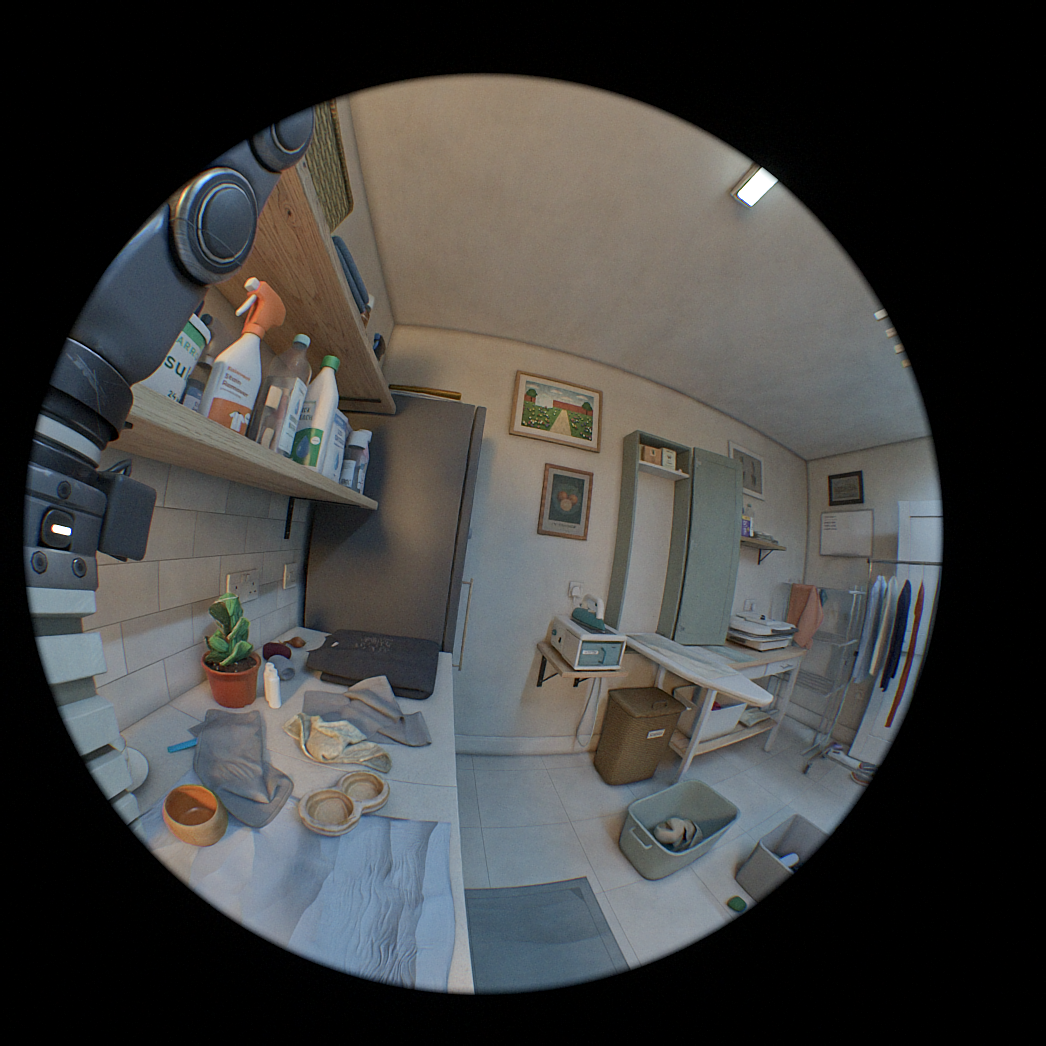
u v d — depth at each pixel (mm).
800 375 1083
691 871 609
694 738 1248
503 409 1681
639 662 1762
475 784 1342
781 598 1945
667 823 872
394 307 1443
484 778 1401
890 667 621
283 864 178
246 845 179
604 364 1758
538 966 310
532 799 1246
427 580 1101
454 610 1110
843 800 524
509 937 442
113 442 202
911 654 519
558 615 1637
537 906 582
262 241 263
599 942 378
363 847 249
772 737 1340
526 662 1681
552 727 1696
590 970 263
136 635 302
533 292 1240
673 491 1785
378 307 1264
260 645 759
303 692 605
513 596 1676
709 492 1600
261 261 305
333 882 180
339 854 226
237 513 621
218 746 318
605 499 1741
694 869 615
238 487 610
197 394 350
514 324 1530
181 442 218
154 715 302
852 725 1012
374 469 1084
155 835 107
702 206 498
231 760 306
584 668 1277
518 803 1212
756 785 1034
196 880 91
